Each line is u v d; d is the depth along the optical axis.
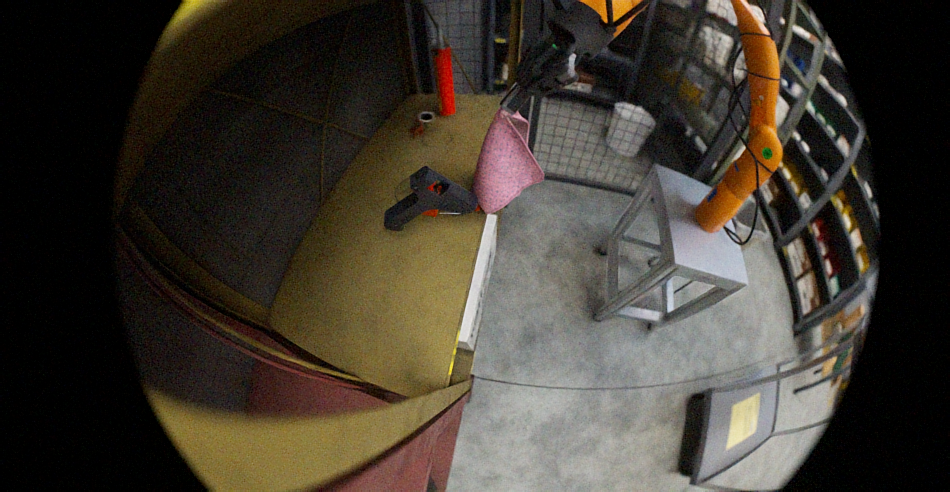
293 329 0.303
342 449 0.057
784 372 0.205
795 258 0.770
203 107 0.115
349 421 0.067
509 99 0.275
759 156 0.264
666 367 0.721
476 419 0.655
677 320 0.670
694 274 0.435
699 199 0.541
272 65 0.221
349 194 0.478
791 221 0.978
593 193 1.238
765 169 0.263
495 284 0.947
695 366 0.698
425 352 0.310
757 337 0.697
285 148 0.327
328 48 0.336
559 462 0.549
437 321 0.337
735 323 0.777
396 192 0.480
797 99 0.516
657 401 0.643
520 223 1.115
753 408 0.382
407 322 0.334
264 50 0.186
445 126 0.621
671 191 0.549
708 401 0.485
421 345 0.316
